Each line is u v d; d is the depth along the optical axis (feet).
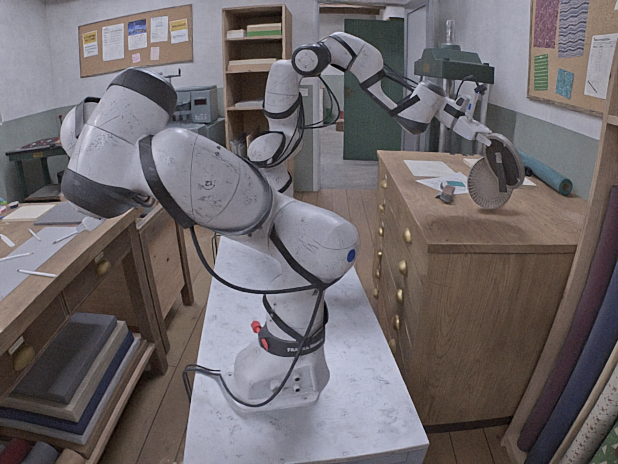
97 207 1.499
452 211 4.305
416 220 4.064
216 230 1.754
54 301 3.217
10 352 2.513
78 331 4.620
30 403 3.540
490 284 3.738
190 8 11.952
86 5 11.836
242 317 3.337
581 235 3.177
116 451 4.394
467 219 4.084
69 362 4.043
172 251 6.945
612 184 2.902
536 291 3.753
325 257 1.923
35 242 3.759
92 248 3.756
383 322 6.467
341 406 2.414
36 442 3.520
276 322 2.327
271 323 2.374
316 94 13.140
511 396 4.416
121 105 1.476
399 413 2.332
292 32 12.317
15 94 11.027
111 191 1.484
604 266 2.920
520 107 6.828
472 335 4.007
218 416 2.320
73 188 1.445
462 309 3.872
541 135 6.097
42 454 3.249
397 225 5.395
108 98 1.489
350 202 13.438
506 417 4.687
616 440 2.484
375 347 2.958
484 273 3.690
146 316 5.420
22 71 11.201
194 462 1.967
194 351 6.520
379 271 7.104
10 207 4.859
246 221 1.769
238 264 4.215
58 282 3.125
